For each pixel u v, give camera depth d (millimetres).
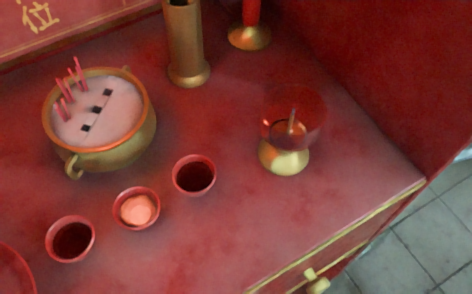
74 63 531
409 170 459
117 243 414
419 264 1198
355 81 490
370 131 484
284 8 555
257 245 415
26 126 482
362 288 1162
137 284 395
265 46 547
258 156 463
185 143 473
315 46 531
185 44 456
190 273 401
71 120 416
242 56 540
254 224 426
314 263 501
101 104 424
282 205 437
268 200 439
